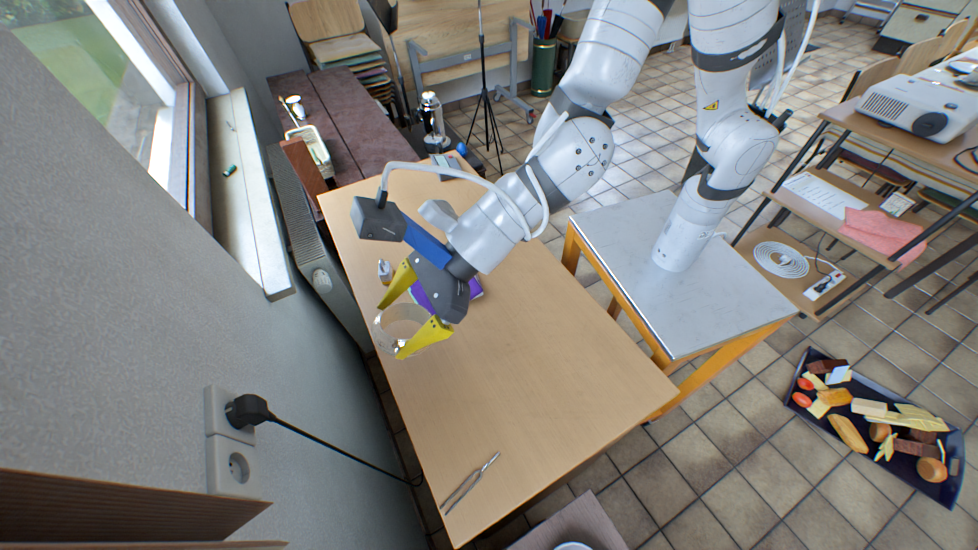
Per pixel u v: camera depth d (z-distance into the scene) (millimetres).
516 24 2579
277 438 527
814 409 1411
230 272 639
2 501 136
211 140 1184
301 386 718
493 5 2445
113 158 448
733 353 841
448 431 546
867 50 3778
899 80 1176
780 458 1318
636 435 1389
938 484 1237
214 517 238
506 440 535
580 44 325
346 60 1977
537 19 2777
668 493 1261
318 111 1509
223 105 1353
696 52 434
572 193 362
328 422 773
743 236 1908
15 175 297
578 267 1947
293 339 804
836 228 1379
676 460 1328
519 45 2747
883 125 1165
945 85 1599
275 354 666
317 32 2124
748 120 514
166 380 362
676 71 3550
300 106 1437
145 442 303
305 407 687
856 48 3820
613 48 307
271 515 426
